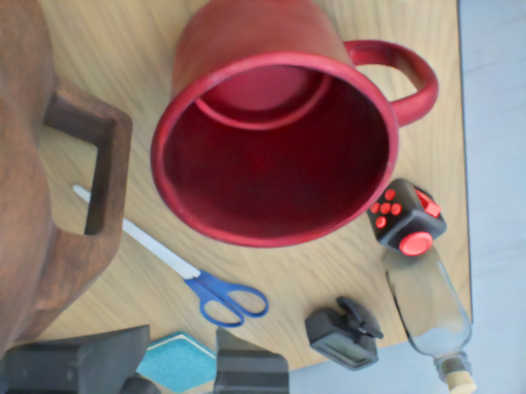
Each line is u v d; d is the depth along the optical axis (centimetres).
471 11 82.4
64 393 19.5
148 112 24.5
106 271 32.7
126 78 23.1
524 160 57.2
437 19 22.7
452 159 28.9
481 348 44.1
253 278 34.8
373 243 33.5
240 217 20.9
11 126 12.9
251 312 37.7
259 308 37.5
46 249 15.4
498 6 80.9
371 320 37.0
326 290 36.8
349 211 19.8
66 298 15.4
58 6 20.6
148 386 17.8
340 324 37.2
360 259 34.6
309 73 23.6
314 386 46.4
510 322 44.9
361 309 36.9
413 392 43.3
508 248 50.1
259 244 20.3
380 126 17.3
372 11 22.1
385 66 21.9
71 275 16.0
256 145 24.9
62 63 22.3
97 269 16.9
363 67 24.0
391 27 22.8
